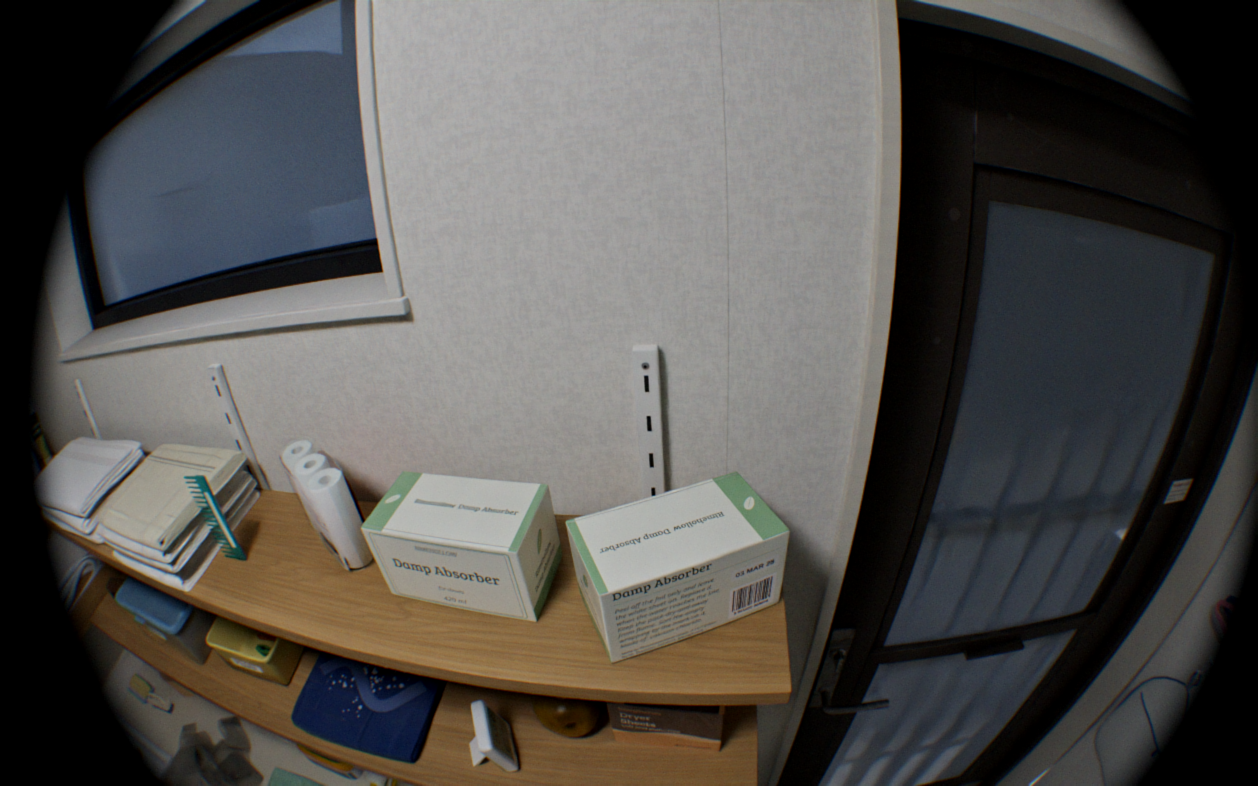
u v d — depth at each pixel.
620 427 0.540
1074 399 0.630
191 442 0.626
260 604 0.450
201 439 0.619
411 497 0.474
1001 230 0.538
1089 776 0.809
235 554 0.499
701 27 0.359
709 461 0.551
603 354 0.505
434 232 0.459
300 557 0.516
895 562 0.767
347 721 0.572
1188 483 0.654
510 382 0.527
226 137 0.525
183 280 0.636
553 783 0.541
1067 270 0.546
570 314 0.488
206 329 0.513
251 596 0.458
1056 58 0.376
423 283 0.483
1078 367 0.606
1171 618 0.671
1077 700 0.950
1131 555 0.748
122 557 0.456
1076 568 0.789
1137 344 0.574
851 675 0.919
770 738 0.830
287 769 0.849
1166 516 0.695
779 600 0.464
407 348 0.518
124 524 0.430
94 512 0.487
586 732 0.577
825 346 0.482
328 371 0.540
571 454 0.561
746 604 0.442
